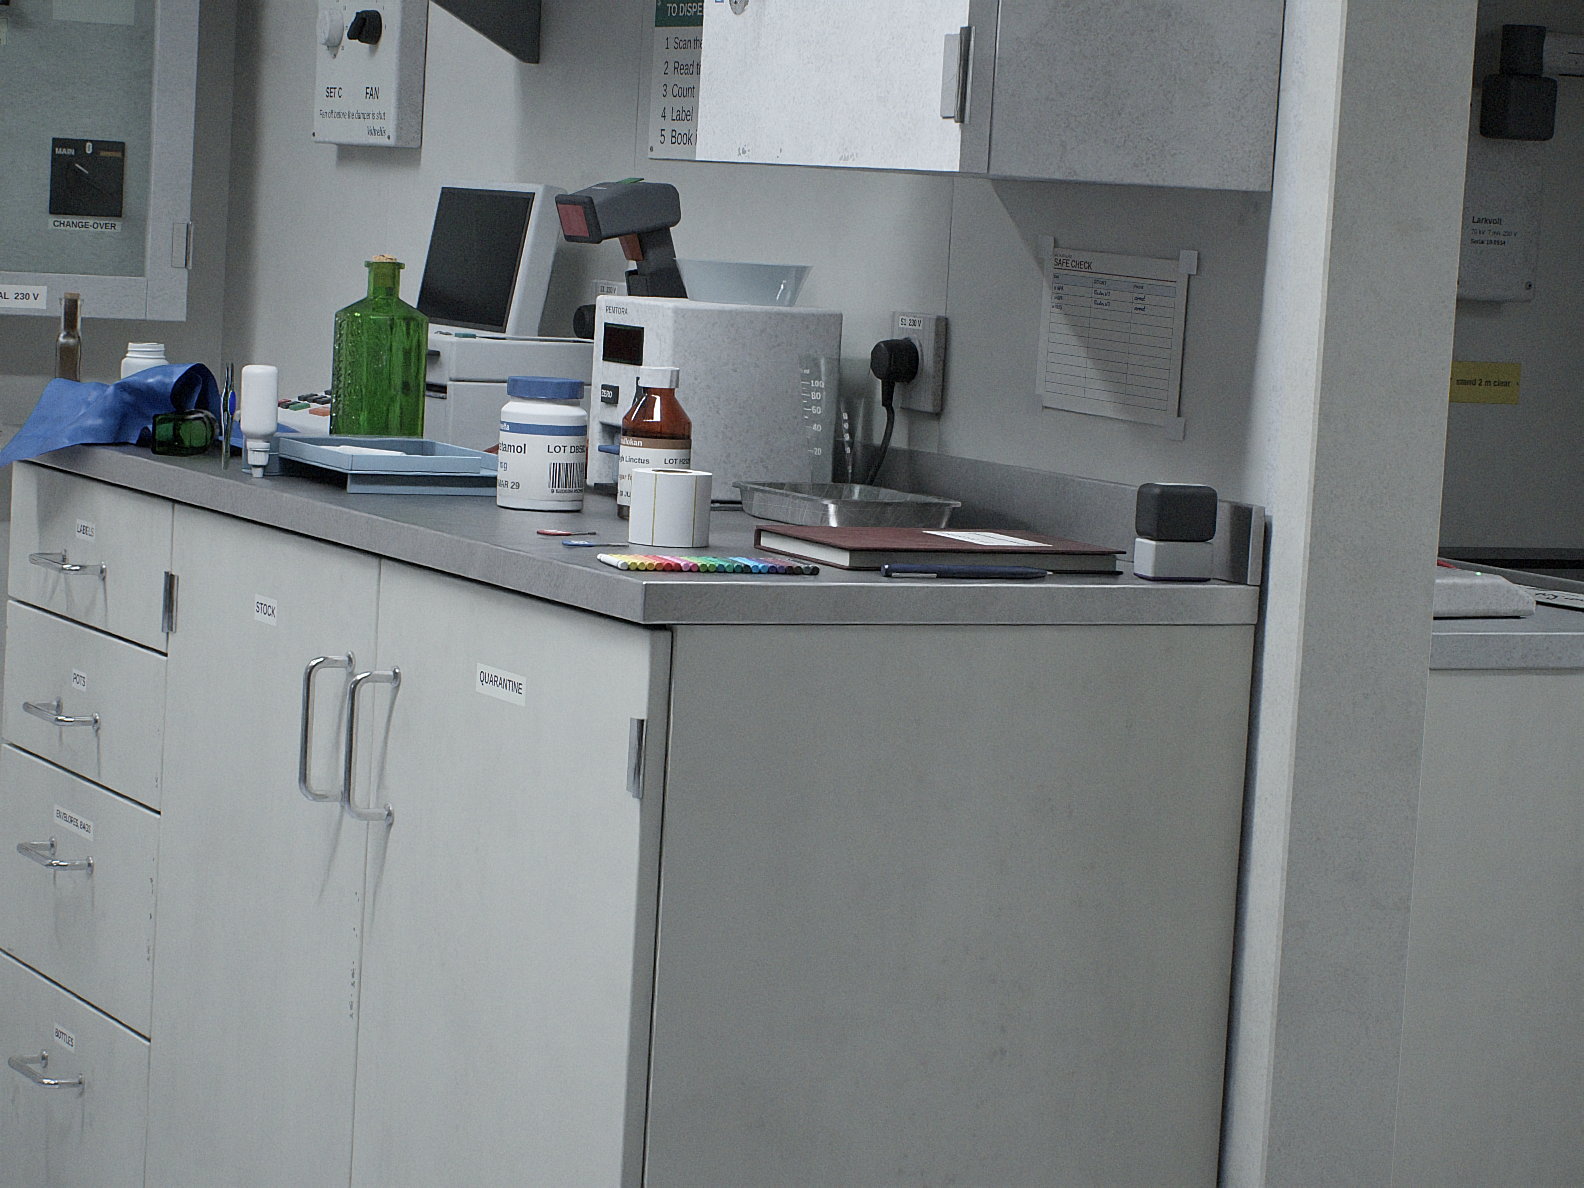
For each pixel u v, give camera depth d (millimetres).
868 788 2960
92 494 3903
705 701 2889
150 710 3759
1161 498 3077
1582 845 3333
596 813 2940
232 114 5031
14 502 4111
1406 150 3051
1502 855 3295
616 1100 2908
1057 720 3031
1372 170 3038
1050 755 3032
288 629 3462
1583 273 6054
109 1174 3850
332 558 3377
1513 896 3305
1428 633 3110
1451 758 3260
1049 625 3019
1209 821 3106
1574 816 3326
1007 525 3398
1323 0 3032
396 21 4497
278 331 4893
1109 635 3045
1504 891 3300
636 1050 2897
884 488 3510
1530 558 6049
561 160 4207
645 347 3544
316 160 4791
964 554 3071
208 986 3623
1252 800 3119
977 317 3484
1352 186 3031
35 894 4046
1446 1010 3285
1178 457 3217
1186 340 3208
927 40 3016
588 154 4151
